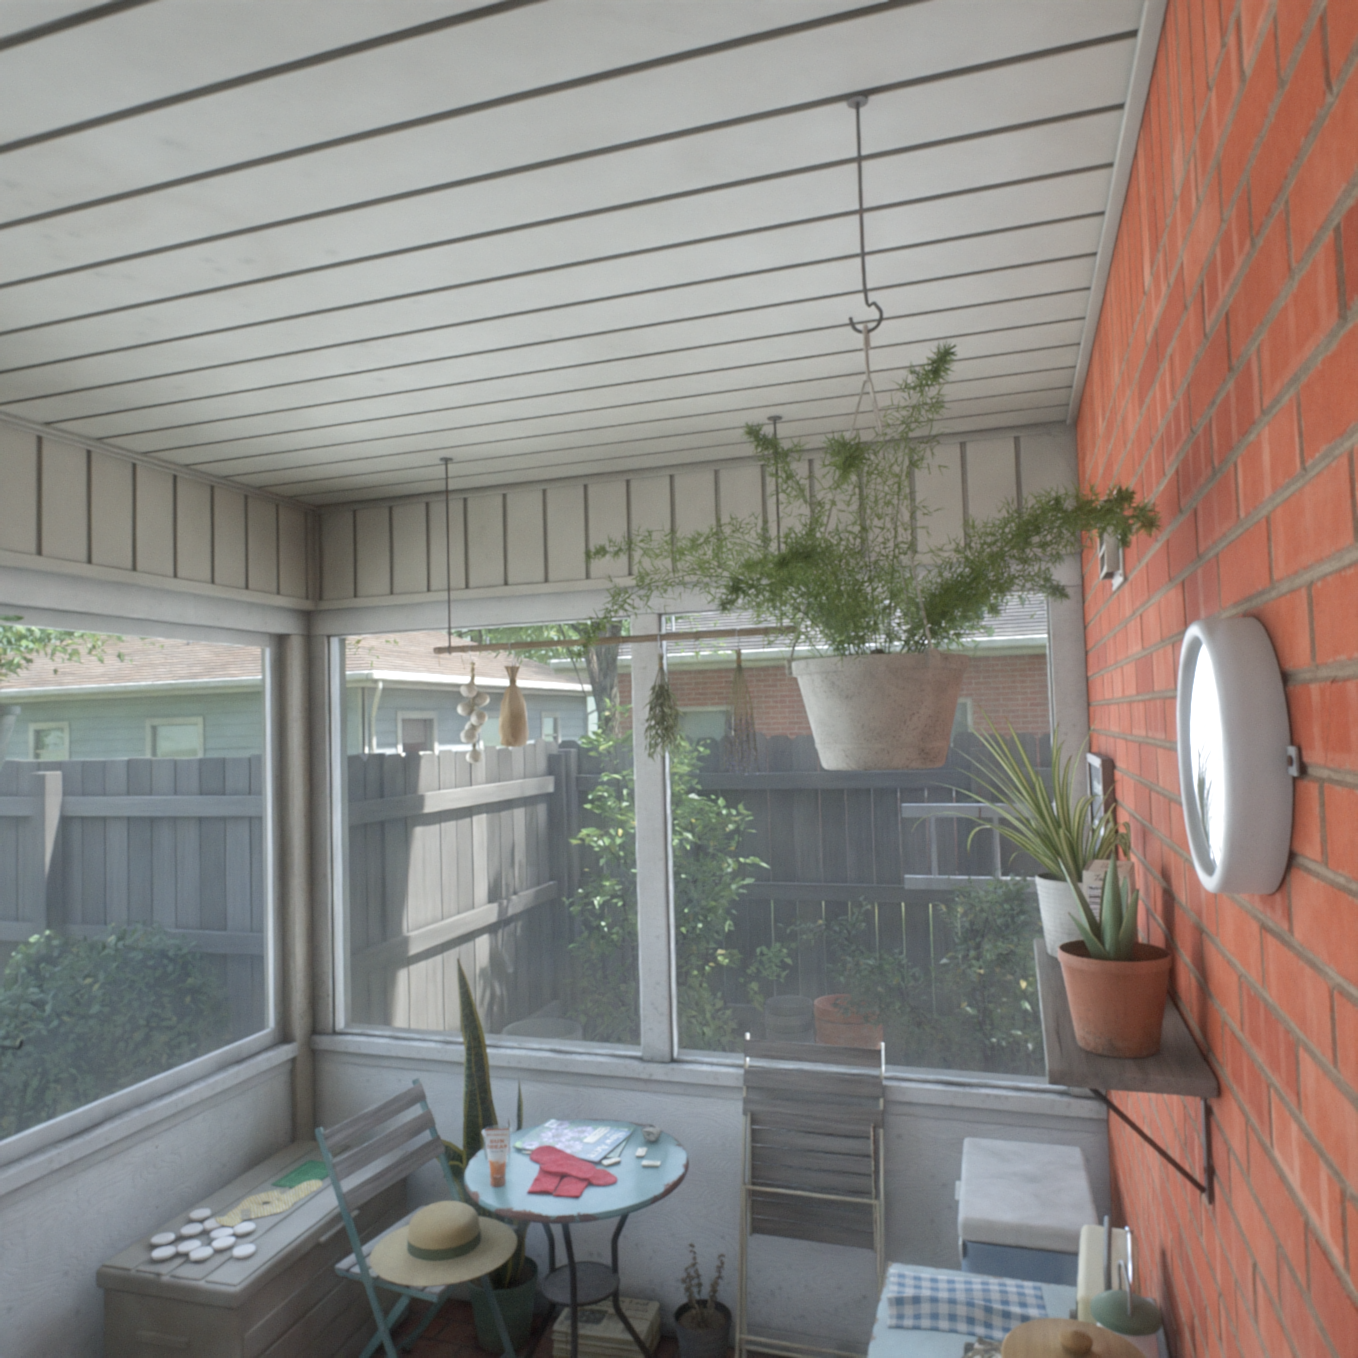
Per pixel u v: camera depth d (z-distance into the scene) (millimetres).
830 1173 2862
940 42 1206
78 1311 2643
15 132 1329
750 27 1171
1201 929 1197
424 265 1747
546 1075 3245
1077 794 2778
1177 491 1221
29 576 2573
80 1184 2665
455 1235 2696
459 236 1648
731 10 1142
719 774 5551
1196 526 1115
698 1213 3078
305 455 2915
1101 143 1430
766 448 1161
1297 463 722
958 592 1232
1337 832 669
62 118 1303
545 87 1284
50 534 2585
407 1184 3401
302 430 2681
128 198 1503
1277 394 765
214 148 1380
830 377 2389
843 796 5374
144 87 1246
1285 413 746
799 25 1181
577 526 3256
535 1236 3246
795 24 1182
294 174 1451
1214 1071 1141
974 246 1735
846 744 1213
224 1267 2576
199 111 1297
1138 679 1674
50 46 1166
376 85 1256
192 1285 2514
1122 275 1646
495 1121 3192
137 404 2427
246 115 1309
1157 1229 1730
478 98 1288
